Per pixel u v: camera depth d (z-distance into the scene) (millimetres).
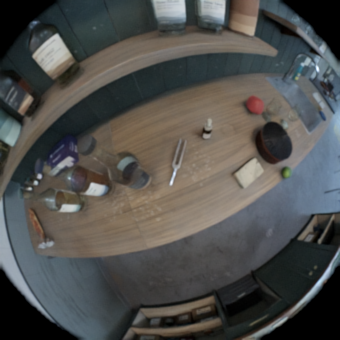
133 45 206
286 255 675
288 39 204
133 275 1048
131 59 178
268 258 888
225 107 477
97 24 149
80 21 107
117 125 512
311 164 1105
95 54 236
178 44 181
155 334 321
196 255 1072
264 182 371
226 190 384
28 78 143
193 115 480
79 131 517
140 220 389
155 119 494
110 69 179
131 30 219
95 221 401
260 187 368
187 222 371
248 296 645
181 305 748
